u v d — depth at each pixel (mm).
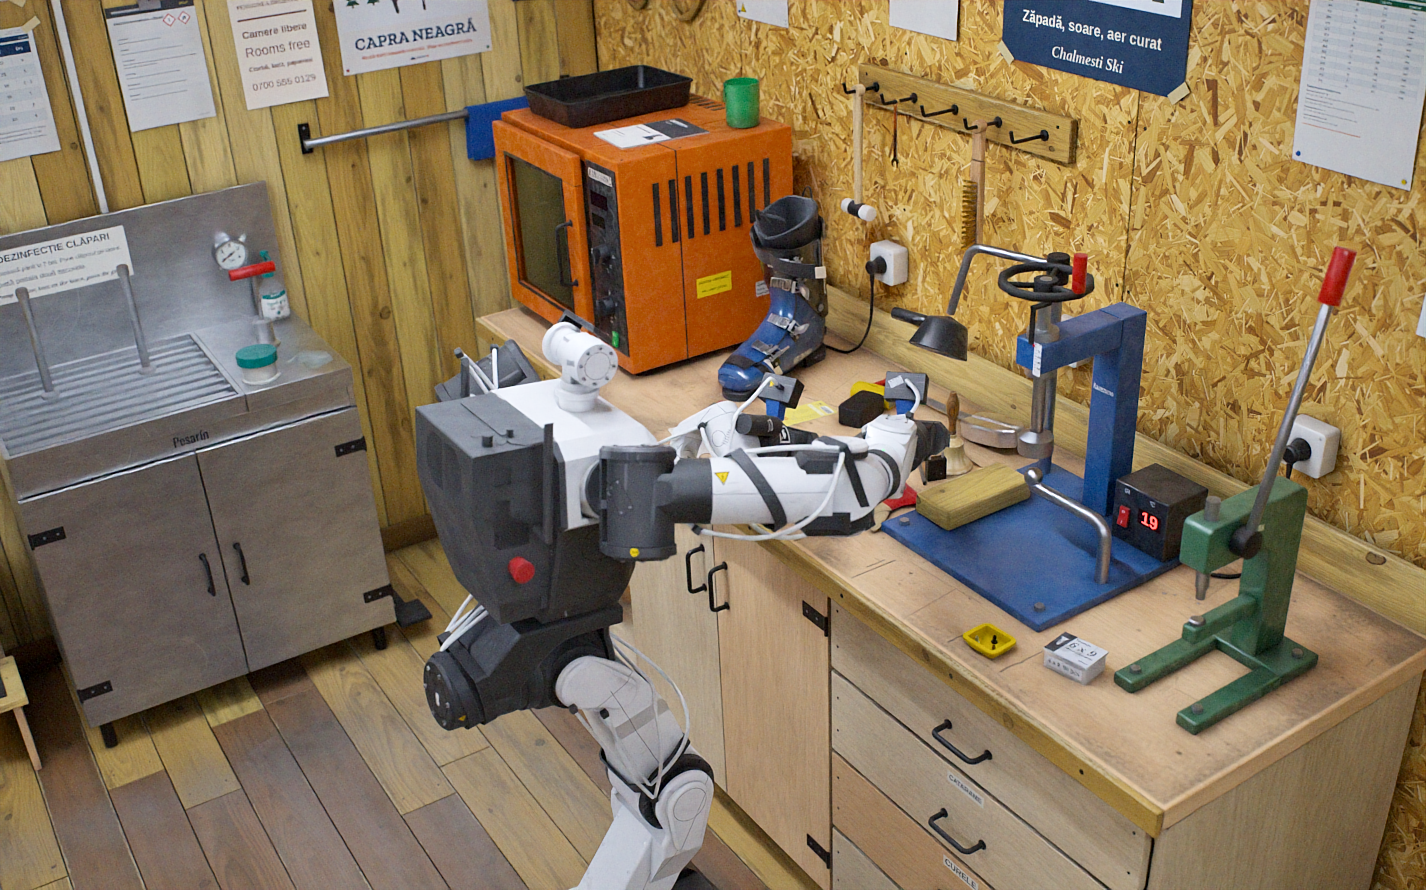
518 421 2001
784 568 2620
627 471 1867
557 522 1973
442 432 1961
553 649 2162
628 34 3863
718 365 3213
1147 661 2131
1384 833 2418
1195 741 1995
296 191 3719
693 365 3218
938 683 2293
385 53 3707
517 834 3173
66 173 3387
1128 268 2563
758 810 3025
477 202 4016
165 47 3402
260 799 3307
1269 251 2287
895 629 2292
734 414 2322
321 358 3469
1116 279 2597
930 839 2454
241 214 3626
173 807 3289
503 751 3434
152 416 3230
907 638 2269
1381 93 2027
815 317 3122
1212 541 1941
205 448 3310
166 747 3490
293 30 3555
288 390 3358
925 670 2315
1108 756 1976
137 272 3535
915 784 2444
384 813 3250
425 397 4157
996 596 2313
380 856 3125
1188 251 2432
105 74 3352
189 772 3402
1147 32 2365
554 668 2155
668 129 3119
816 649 2605
